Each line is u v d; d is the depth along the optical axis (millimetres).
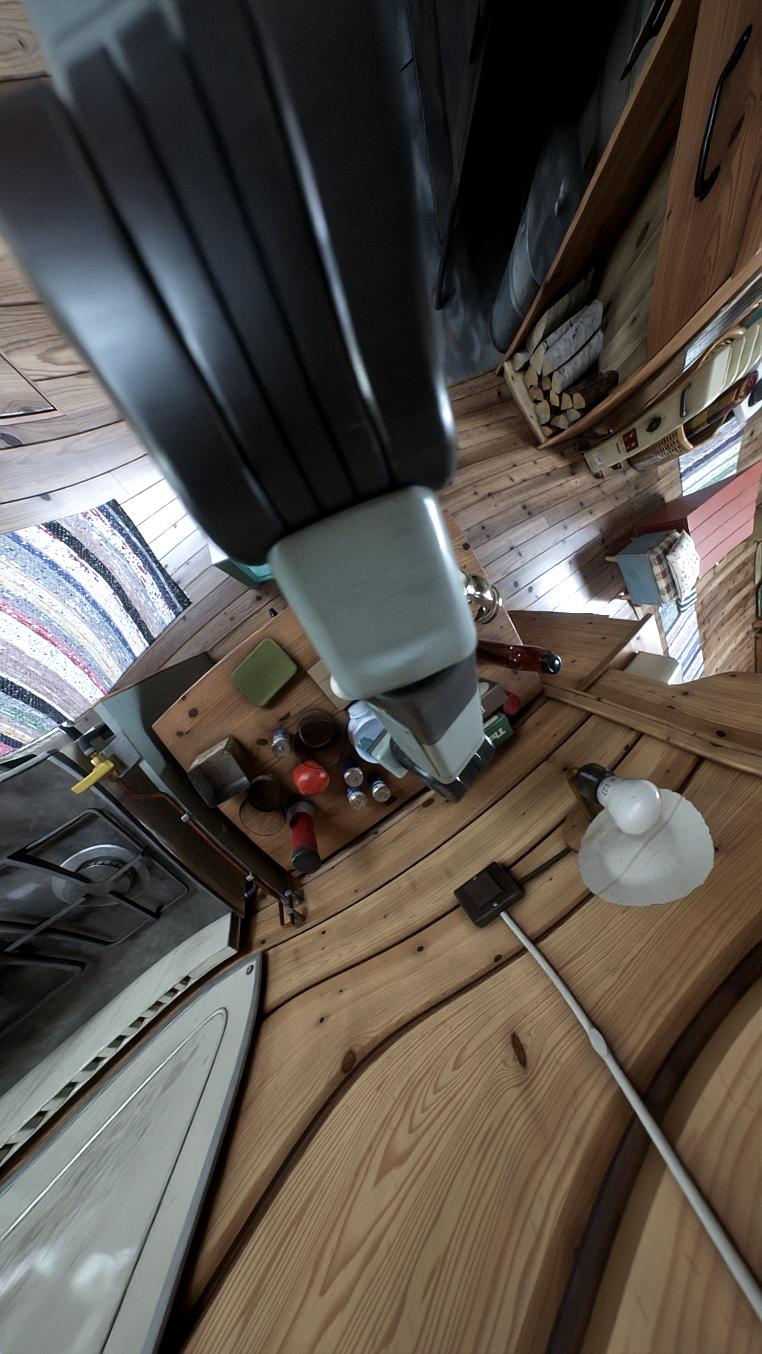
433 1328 218
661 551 1385
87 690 1062
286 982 450
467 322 1188
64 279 61
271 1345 253
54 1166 439
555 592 1662
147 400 64
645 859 304
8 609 943
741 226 756
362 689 156
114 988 554
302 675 608
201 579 1156
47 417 889
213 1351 269
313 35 57
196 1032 441
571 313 1132
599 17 1068
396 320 63
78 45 92
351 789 653
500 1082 247
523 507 1504
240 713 586
